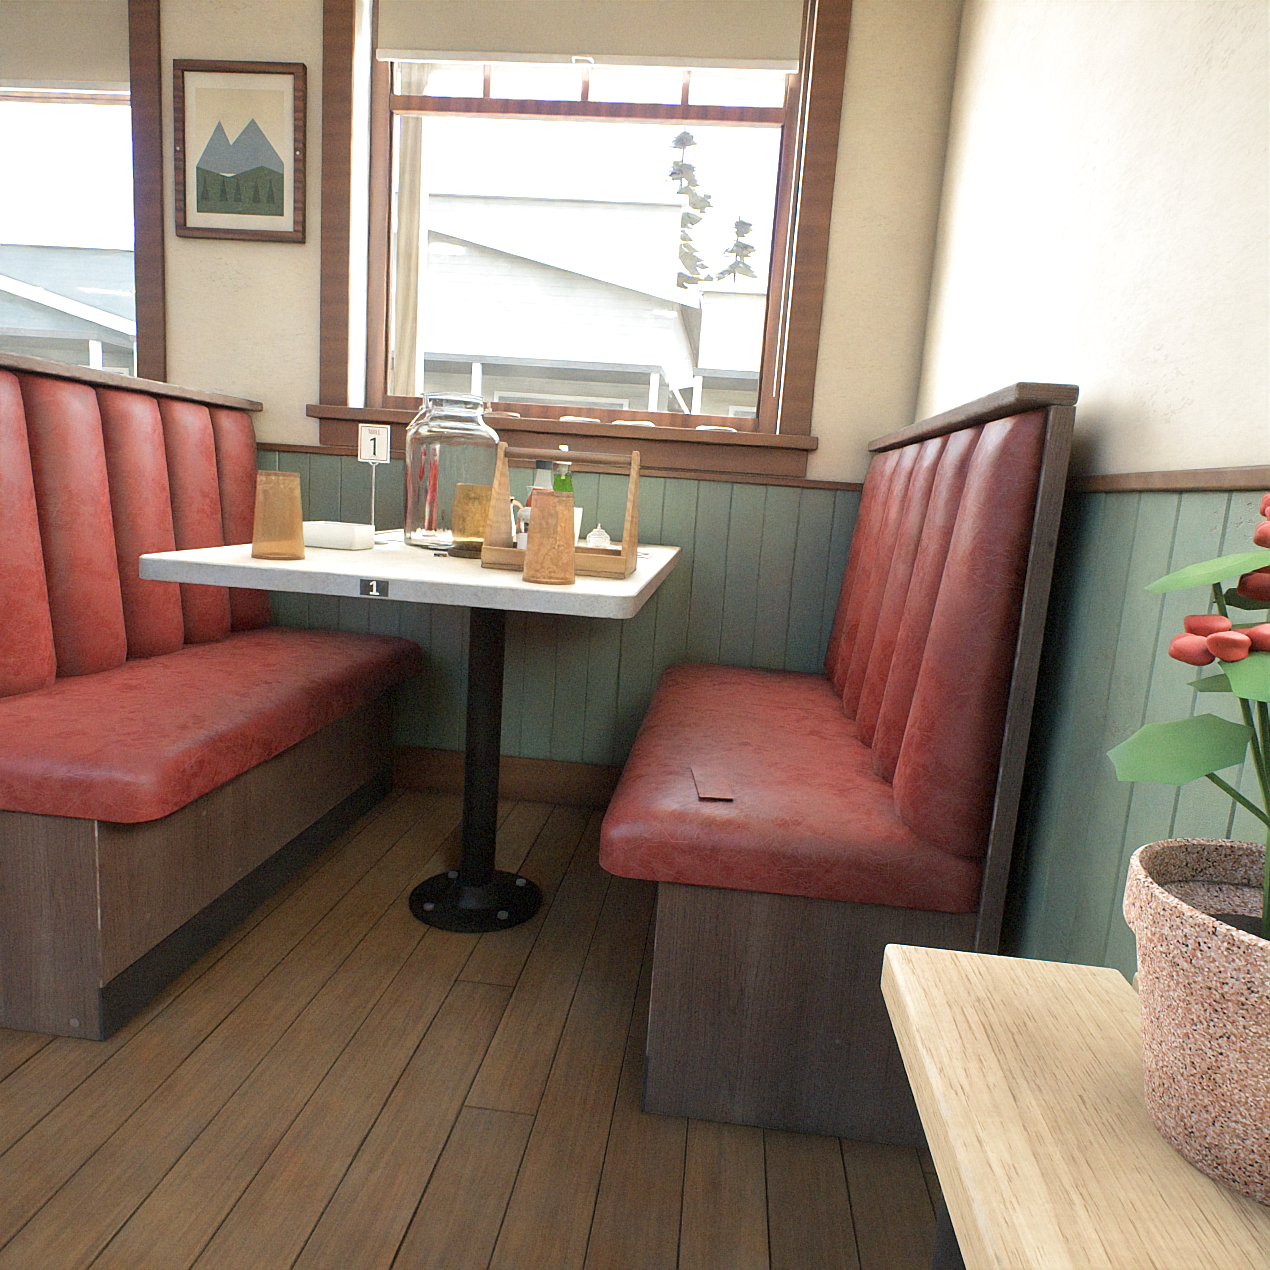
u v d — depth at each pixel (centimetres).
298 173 227.7
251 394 240.4
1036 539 109.3
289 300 235.4
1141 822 90.0
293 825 191.6
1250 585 36.7
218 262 235.7
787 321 229.4
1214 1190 36.5
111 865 133.5
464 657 245.9
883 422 225.5
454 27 227.1
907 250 218.6
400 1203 109.1
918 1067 44.9
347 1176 112.7
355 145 228.7
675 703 184.6
